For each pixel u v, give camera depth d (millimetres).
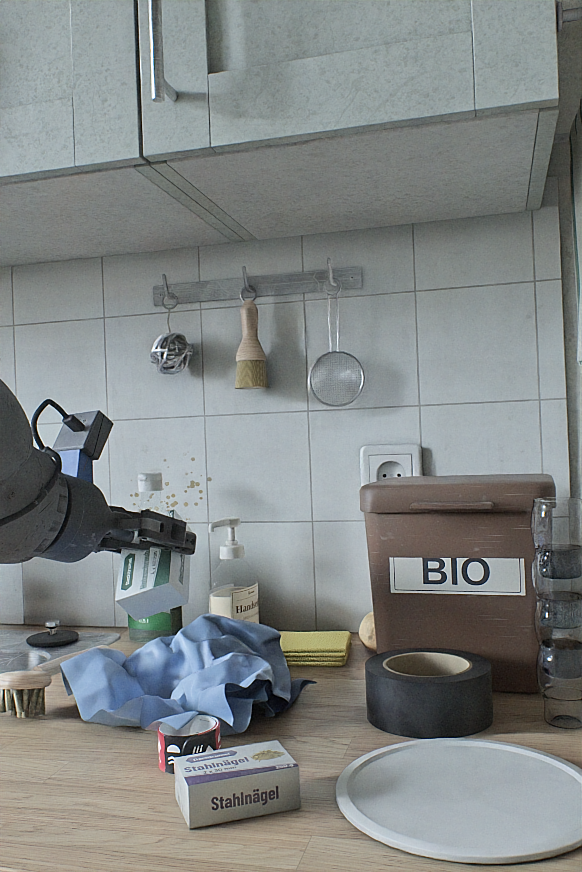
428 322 1023
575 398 985
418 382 1026
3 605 1184
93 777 616
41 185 830
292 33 734
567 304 987
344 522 1052
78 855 498
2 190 841
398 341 1033
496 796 548
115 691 748
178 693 740
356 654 944
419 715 670
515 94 676
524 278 993
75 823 541
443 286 1018
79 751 671
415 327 1027
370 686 708
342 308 1052
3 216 933
